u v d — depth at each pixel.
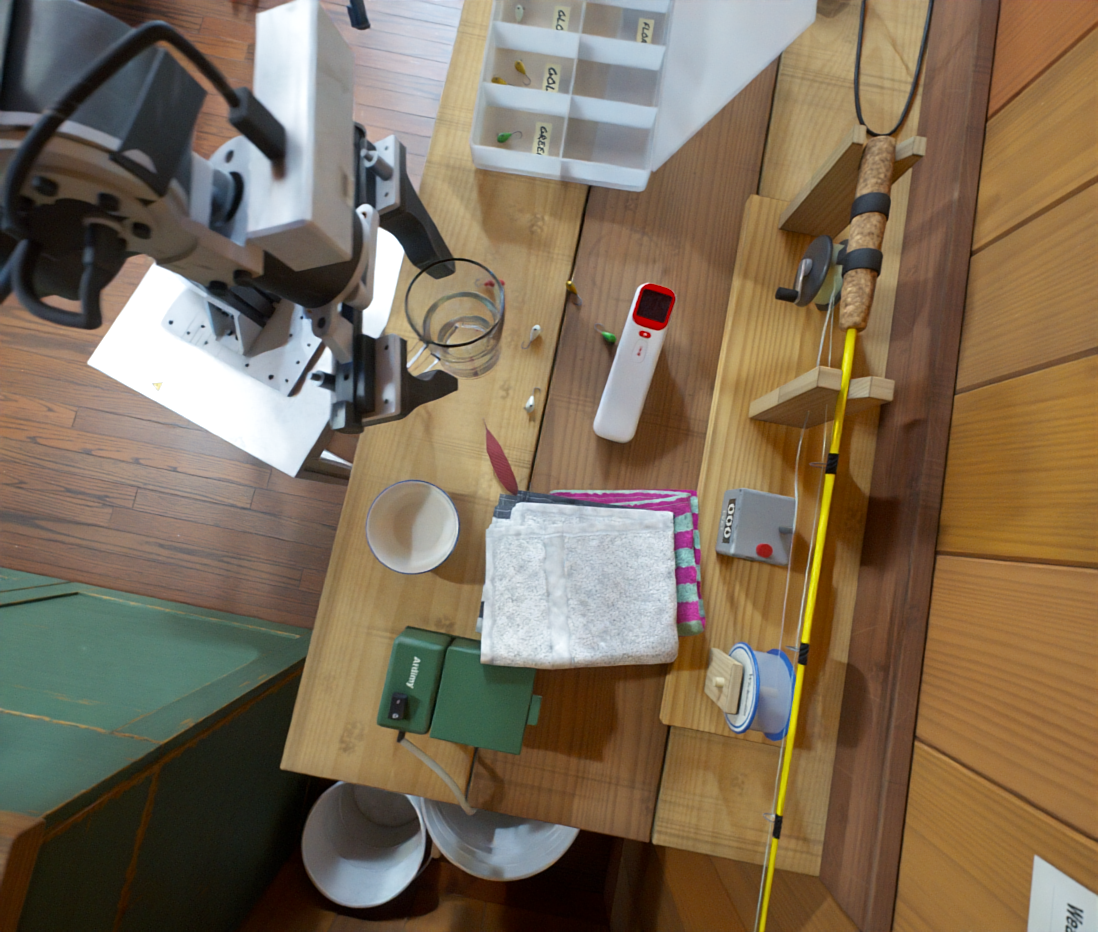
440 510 0.497
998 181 0.457
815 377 0.387
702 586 0.487
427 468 0.510
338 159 0.190
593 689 0.492
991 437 0.411
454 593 0.498
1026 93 0.446
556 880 1.253
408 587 0.498
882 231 0.400
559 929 1.115
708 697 0.477
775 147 0.552
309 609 1.309
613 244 0.538
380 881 1.084
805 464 0.501
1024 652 0.351
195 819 0.734
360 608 0.495
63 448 1.340
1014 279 0.419
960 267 0.467
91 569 1.310
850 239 0.409
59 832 0.495
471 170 0.543
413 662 0.445
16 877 0.439
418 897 1.126
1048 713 0.328
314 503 1.337
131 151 0.165
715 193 0.546
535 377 0.522
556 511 0.465
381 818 1.253
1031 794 0.329
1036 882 0.312
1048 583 0.344
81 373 1.362
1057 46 0.423
